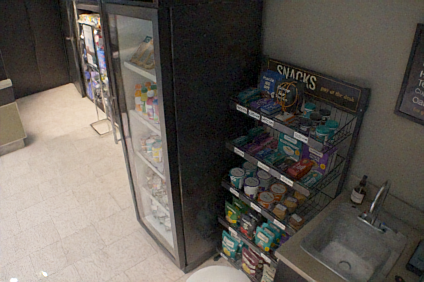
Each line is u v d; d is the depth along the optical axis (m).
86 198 2.768
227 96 1.597
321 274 1.096
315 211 1.792
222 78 1.516
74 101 4.744
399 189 1.306
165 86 1.304
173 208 1.682
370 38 1.181
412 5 0.994
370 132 1.340
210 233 2.059
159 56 1.221
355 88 1.268
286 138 1.565
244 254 1.894
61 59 5.185
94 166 3.216
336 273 1.094
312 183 1.379
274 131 1.838
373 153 1.362
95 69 3.428
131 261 2.180
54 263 2.103
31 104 4.681
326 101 1.413
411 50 1.048
